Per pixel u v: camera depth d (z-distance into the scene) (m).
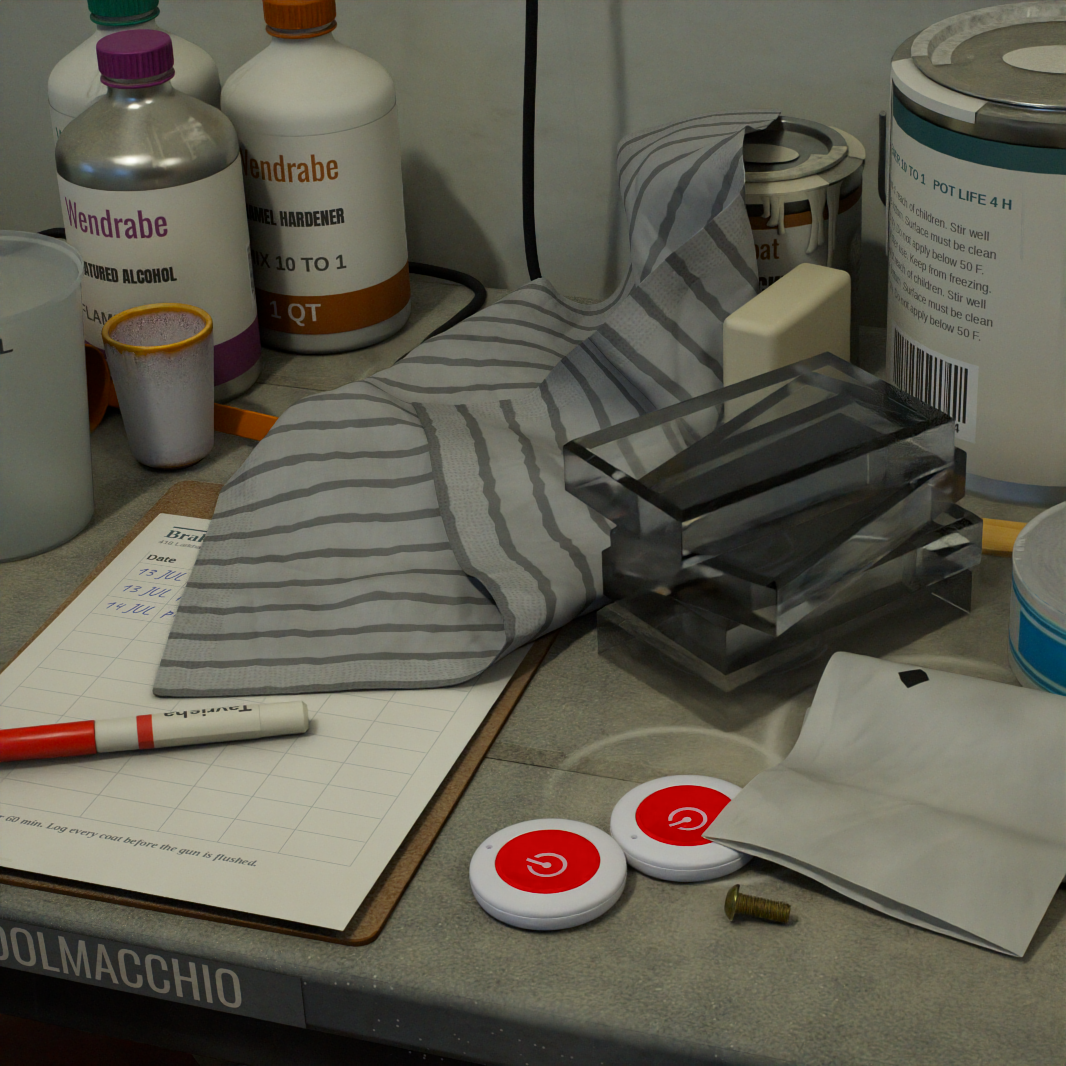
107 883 0.955
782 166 1.263
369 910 0.944
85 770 1.024
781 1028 0.880
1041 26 1.216
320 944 0.932
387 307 1.378
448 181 1.490
